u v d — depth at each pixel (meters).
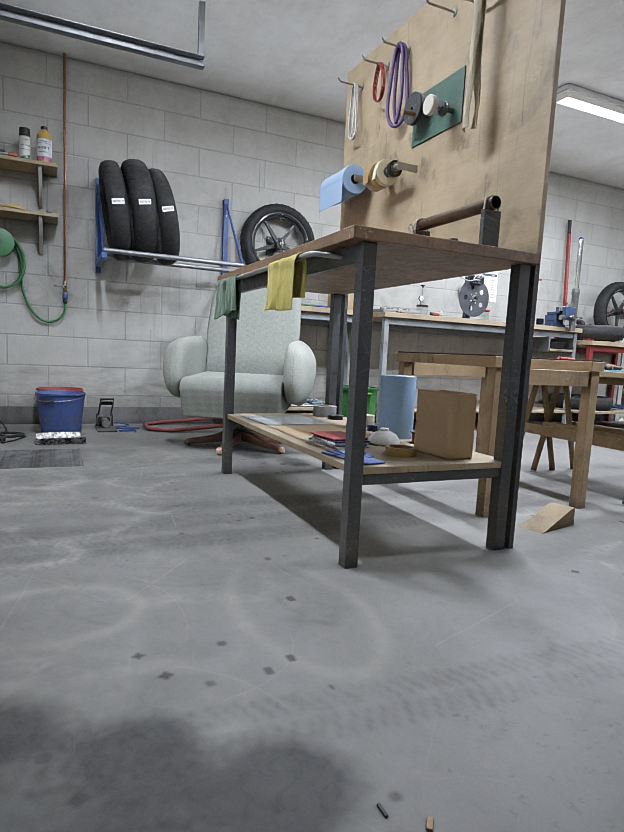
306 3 3.023
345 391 3.364
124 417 4.174
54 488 2.258
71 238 3.878
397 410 2.101
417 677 1.053
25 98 3.664
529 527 2.034
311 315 4.063
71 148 3.807
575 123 4.354
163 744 0.843
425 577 1.534
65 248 3.824
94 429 3.821
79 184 3.854
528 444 4.139
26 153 3.534
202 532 1.813
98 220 3.901
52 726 0.870
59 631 1.154
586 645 1.205
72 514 1.933
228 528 1.867
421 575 1.547
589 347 4.977
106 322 4.039
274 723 0.903
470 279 4.570
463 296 4.564
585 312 5.908
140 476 2.535
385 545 1.777
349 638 1.185
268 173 4.368
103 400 3.728
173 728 0.879
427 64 2.146
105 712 0.909
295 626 1.225
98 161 3.883
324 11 3.086
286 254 1.831
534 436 4.610
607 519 2.210
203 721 0.899
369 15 3.102
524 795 0.779
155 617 1.233
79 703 0.928
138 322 4.126
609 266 5.960
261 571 1.519
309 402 4.498
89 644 1.110
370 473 1.561
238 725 0.894
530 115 1.687
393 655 1.126
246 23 3.237
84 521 1.864
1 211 3.511
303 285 1.632
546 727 0.927
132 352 4.137
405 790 0.777
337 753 0.842
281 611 1.292
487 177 1.855
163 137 4.030
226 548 1.680
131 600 1.309
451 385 5.335
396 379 2.089
